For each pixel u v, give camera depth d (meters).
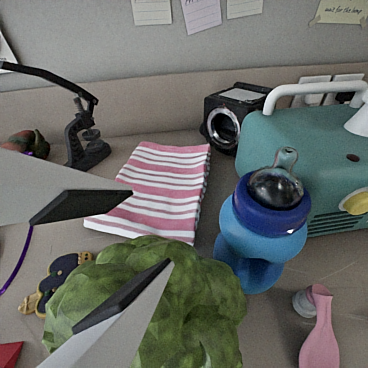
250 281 0.177
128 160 0.372
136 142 0.463
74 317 0.073
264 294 0.198
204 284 0.101
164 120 0.476
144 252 0.105
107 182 0.063
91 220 0.261
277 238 0.130
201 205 0.299
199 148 0.376
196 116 0.479
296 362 0.156
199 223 0.273
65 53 0.371
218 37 0.385
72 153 0.364
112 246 0.127
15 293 0.210
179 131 0.495
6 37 0.340
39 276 0.224
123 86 0.409
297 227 0.124
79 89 0.339
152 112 0.458
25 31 0.339
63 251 0.249
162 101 0.442
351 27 0.397
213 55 0.407
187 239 0.233
